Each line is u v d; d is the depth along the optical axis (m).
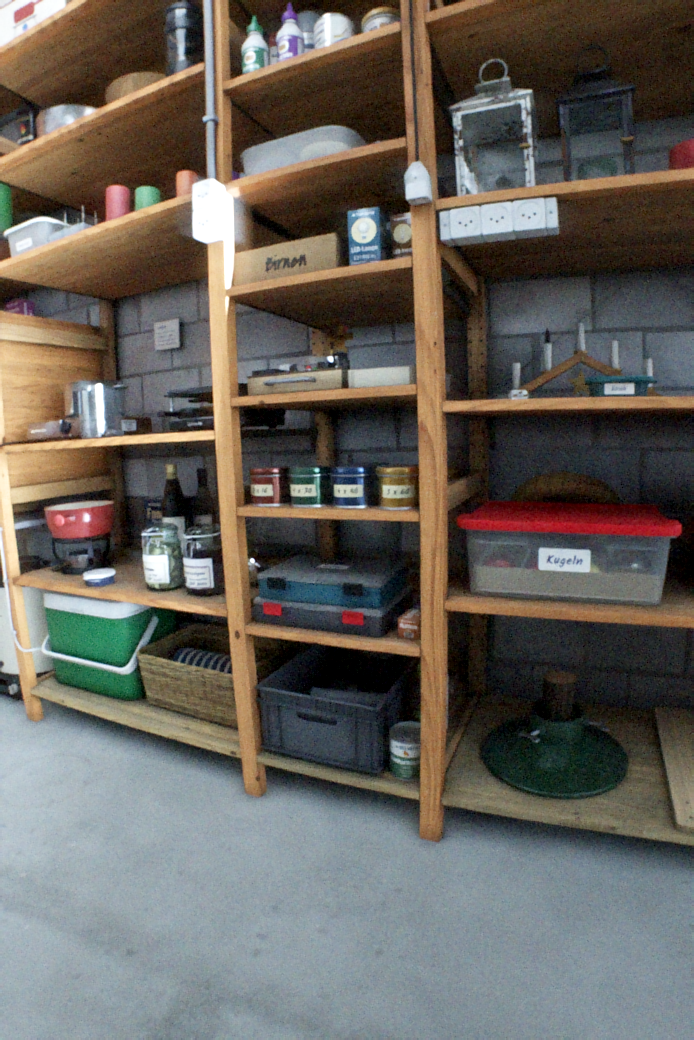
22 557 1.863
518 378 1.256
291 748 1.225
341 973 0.785
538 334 1.338
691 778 1.016
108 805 1.216
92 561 1.545
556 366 1.209
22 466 1.599
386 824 1.152
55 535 1.523
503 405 0.907
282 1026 0.700
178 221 1.194
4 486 1.499
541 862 1.000
